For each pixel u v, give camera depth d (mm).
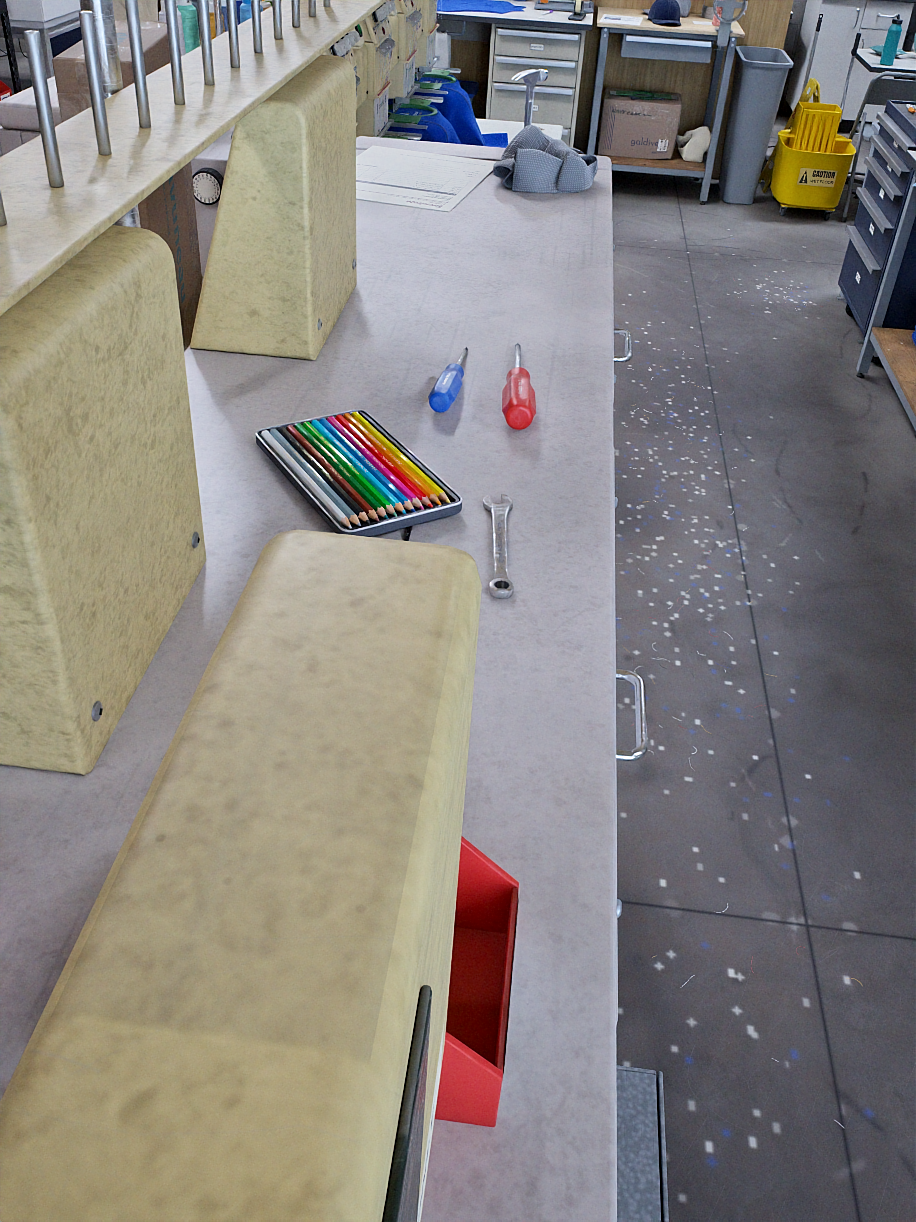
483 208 1507
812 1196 1728
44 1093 131
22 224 520
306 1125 129
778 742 2583
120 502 608
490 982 509
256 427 951
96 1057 135
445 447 938
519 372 1019
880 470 3714
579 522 850
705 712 2657
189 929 151
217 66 844
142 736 633
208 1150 126
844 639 2926
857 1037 1961
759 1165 1764
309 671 197
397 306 1196
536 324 1174
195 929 151
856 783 2485
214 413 968
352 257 1203
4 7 4775
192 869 159
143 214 1443
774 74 5790
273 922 152
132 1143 127
